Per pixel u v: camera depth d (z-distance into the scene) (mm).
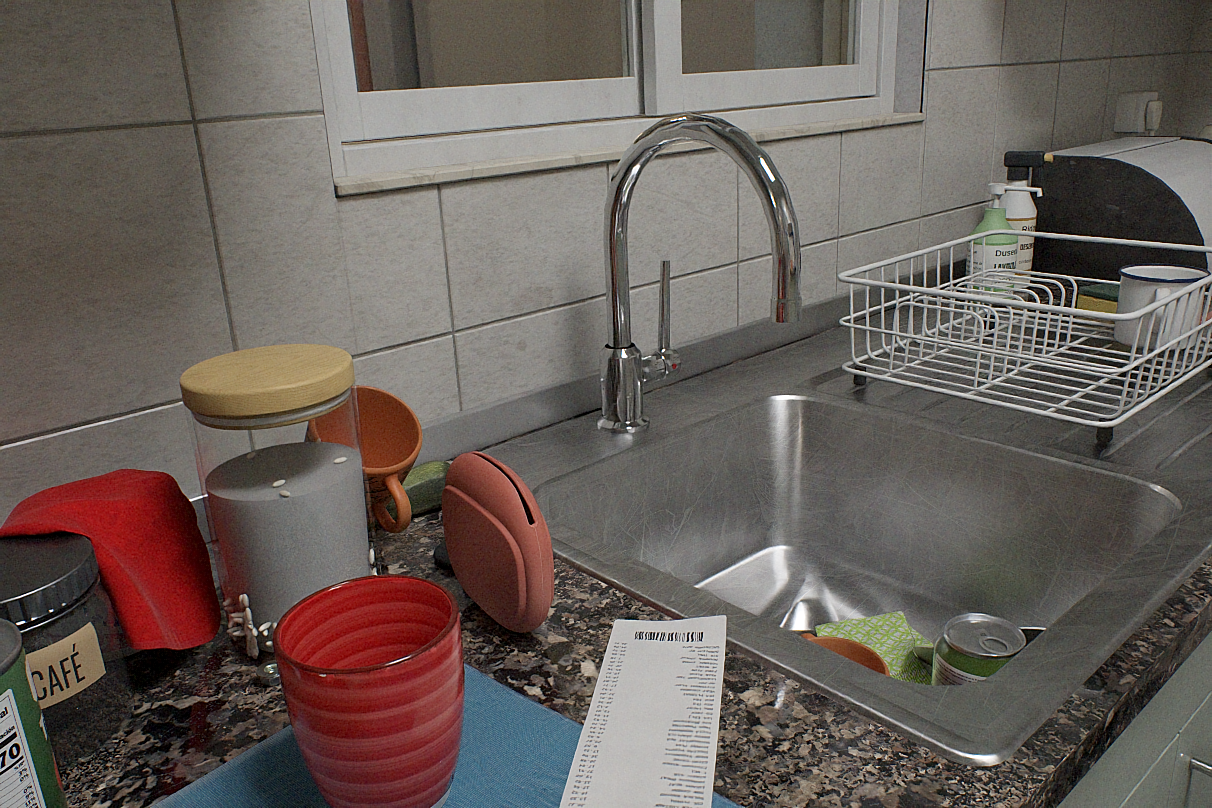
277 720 547
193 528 637
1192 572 651
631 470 911
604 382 943
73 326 682
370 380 852
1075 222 1462
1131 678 547
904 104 1367
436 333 888
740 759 498
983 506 897
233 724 546
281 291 780
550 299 970
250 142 738
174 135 700
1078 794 617
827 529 1037
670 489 951
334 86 862
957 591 934
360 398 715
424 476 784
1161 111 1769
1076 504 832
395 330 858
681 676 567
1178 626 593
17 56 626
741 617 622
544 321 971
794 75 1229
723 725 525
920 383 1060
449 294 890
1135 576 646
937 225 1442
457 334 904
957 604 936
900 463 954
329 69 813
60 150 654
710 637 602
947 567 937
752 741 511
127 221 691
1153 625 595
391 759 430
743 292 1171
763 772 488
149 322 716
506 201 909
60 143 653
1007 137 1528
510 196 911
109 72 664
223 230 738
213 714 555
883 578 993
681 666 577
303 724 429
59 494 620
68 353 684
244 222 748
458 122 954
